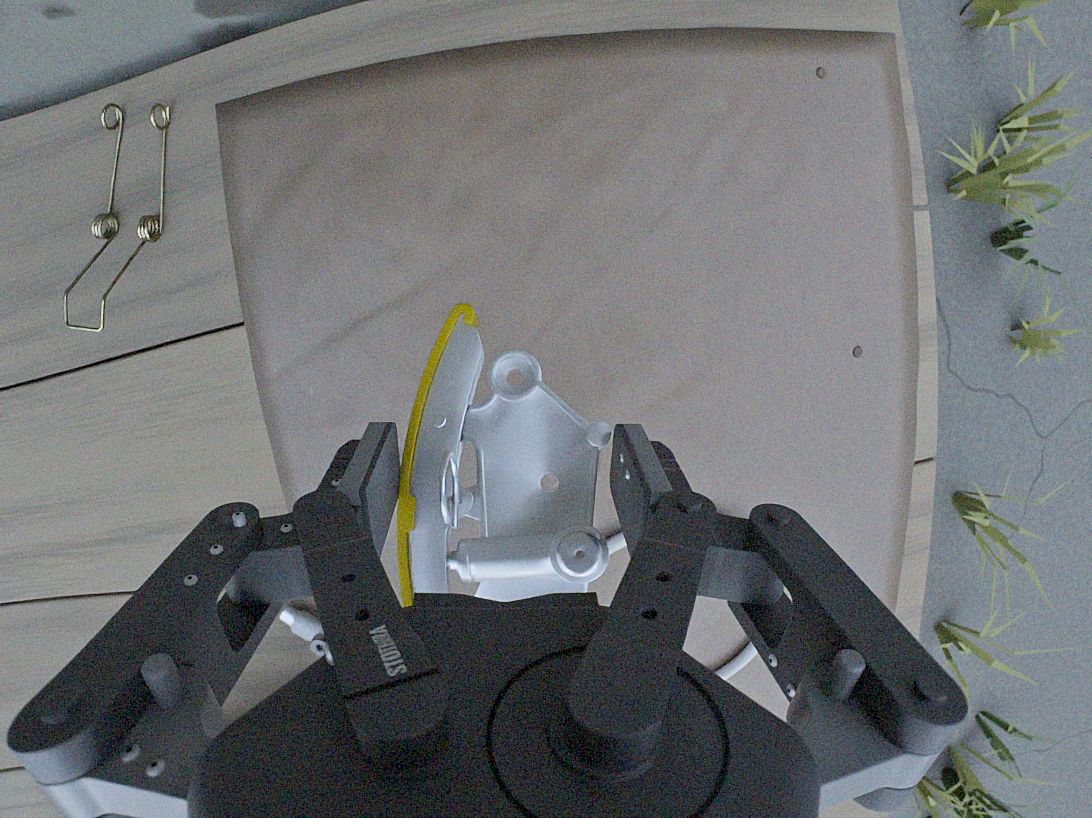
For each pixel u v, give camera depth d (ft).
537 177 0.832
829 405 0.926
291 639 1.010
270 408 0.900
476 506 0.510
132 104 0.775
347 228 0.838
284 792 0.176
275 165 0.811
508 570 0.480
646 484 0.405
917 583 1.027
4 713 1.060
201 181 0.813
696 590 0.273
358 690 0.199
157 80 0.769
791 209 0.849
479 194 0.835
